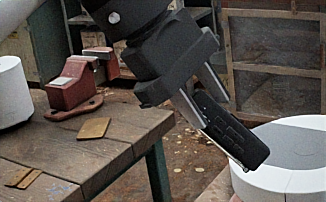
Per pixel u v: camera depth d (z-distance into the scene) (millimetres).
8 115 1201
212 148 2710
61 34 4017
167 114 1201
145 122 1174
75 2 4106
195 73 561
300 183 821
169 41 500
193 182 2413
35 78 3910
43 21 3818
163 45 495
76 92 1272
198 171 2504
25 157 1082
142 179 2504
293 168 877
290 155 925
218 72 3163
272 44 2750
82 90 1291
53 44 3953
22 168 1027
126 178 2533
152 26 492
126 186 2459
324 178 818
